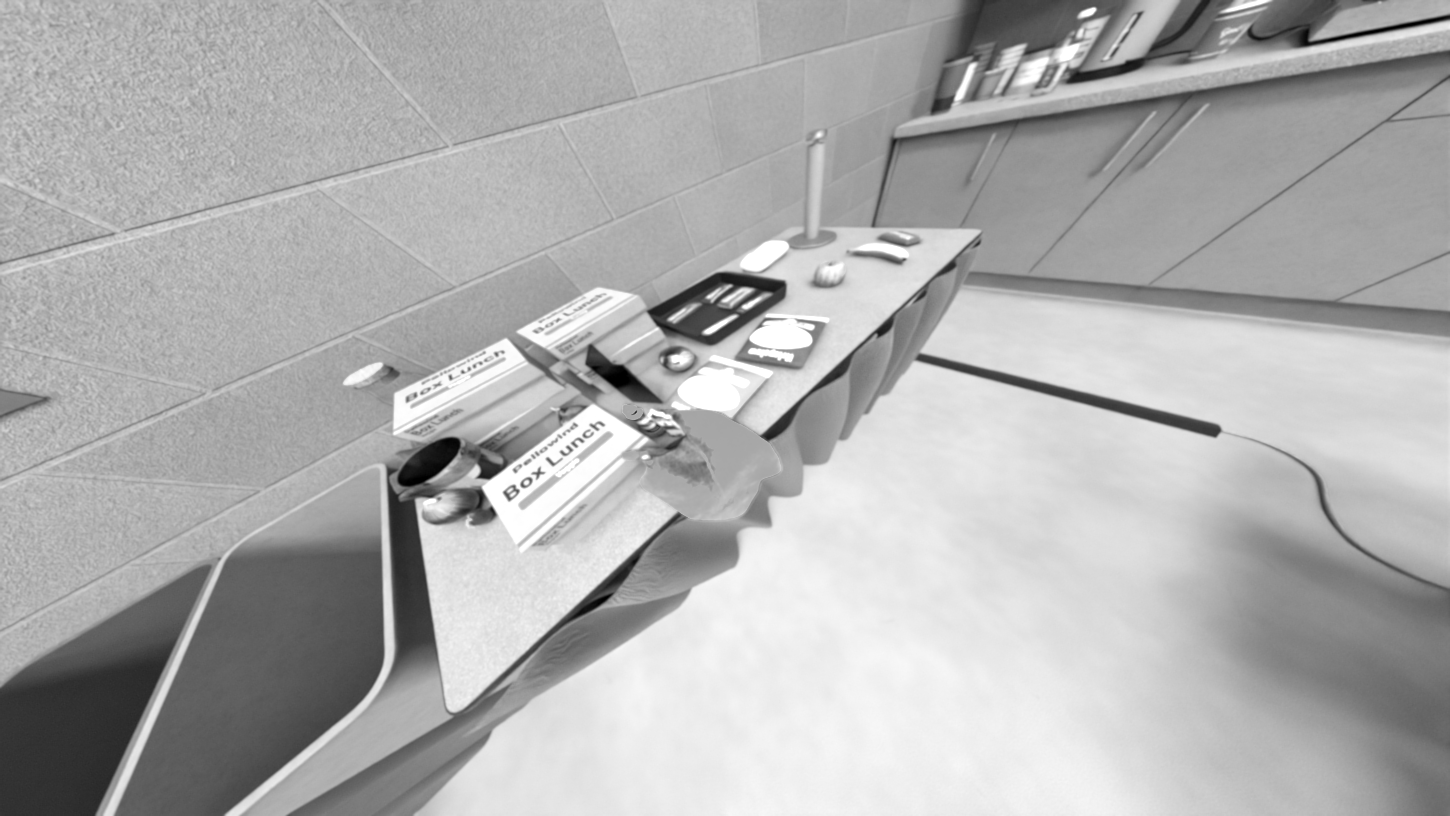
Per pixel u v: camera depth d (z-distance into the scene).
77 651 0.442
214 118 0.310
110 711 0.434
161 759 0.307
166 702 0.337
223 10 0.284
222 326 0.388
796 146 0.883
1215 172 0.844
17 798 0.354
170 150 0.305
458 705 0.285
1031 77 1.033
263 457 0.488
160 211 0.319
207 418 0.424
